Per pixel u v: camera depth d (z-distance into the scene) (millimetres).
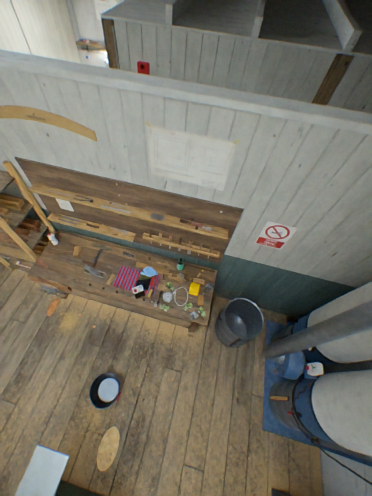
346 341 1801
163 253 2837
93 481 2307
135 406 2664
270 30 2054
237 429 2591
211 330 3177
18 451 2403
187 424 2594
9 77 1481
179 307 2476
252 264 2503
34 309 3219
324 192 1552
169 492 2290
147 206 2143
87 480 2309
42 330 3072
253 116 1283
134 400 2694
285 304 3080
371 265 2014
